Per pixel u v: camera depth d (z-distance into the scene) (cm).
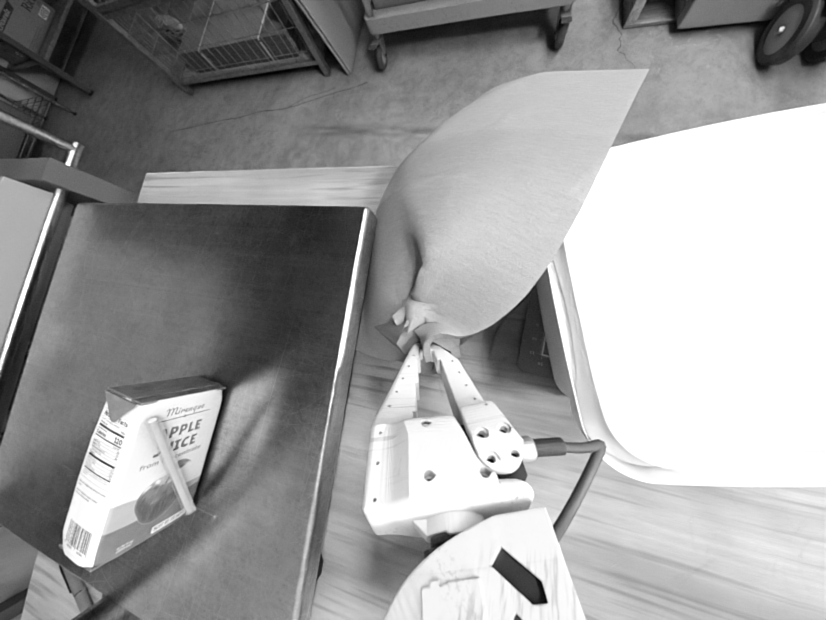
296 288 21.6
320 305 20.8
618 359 12.6
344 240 21.3
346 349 20.2
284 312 21.5
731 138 12.5
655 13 96.1
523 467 10.2
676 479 11.5
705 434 11.4
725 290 12.1
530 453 11.4
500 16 113.9
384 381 25.3
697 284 12.4
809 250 11.5
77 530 15.3
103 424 16.2
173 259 25.6
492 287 13.9
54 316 28.7
